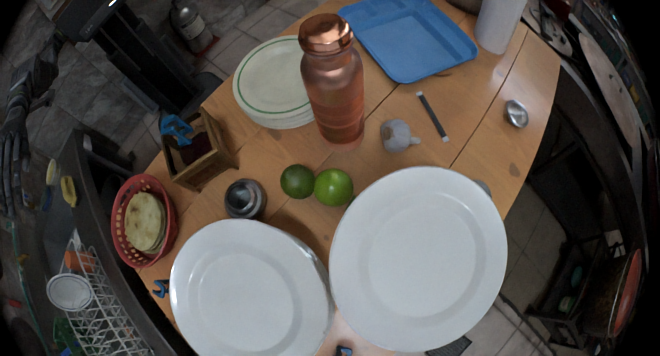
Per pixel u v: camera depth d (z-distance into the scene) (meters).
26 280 0.369
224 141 0.500
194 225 0.499
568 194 1.066
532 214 1.202
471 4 0.511
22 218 0.544
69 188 0.557
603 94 0.408
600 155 0.550
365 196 0.321
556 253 1.098
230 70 1.720
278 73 0.514
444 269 0.299
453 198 0.309
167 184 0.533
